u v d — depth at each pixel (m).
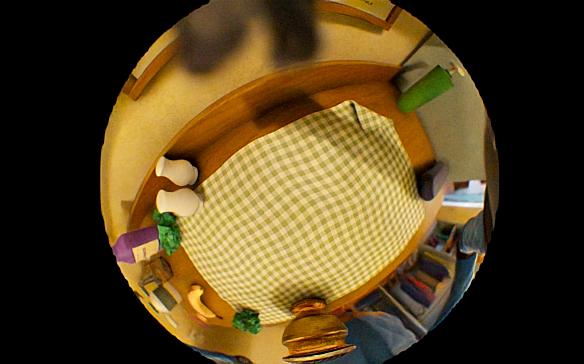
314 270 0.175
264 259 0.170
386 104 0.209
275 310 0.162
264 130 0.183
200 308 0.115
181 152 0.129
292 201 0.178
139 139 0.054
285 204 0.178
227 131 0.170
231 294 0.157
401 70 0.160
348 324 0.151
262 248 0.171
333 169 0.187
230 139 0.178
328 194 0.184
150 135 0.072
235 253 0.167
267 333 0.363
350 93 0.201
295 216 0.177
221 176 0.172
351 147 0.190
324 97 0.195
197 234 0.162
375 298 0.857
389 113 0.207
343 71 0.149
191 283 0.148
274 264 0.171
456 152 0.131
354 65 0.136
